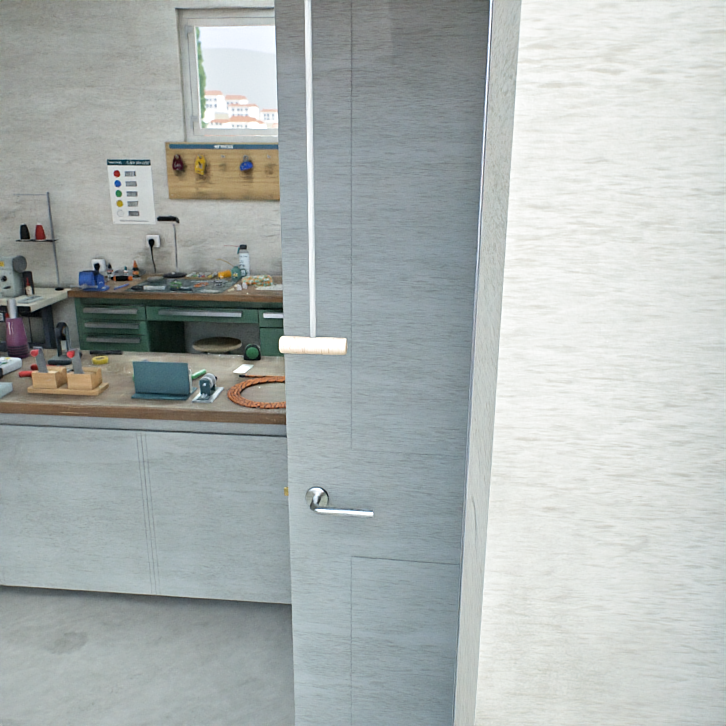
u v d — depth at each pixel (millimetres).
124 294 4161
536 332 416
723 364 410
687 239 392
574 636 474
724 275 396
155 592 2581
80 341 4315
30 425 2436
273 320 4131
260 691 2315
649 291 402
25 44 4442
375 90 1169
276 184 4531
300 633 1513
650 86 371
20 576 2619
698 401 418
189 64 4445
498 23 497
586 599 465
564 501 446
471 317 1259
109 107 4506
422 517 1392
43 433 2431
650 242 394
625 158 383
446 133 1174
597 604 465
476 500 554
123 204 4681
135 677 2374
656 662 474
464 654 632
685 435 425
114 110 4508
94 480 2466
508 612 474
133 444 2409
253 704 2261
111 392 2515
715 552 446
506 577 466
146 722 2188
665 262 397
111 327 4208
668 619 463
